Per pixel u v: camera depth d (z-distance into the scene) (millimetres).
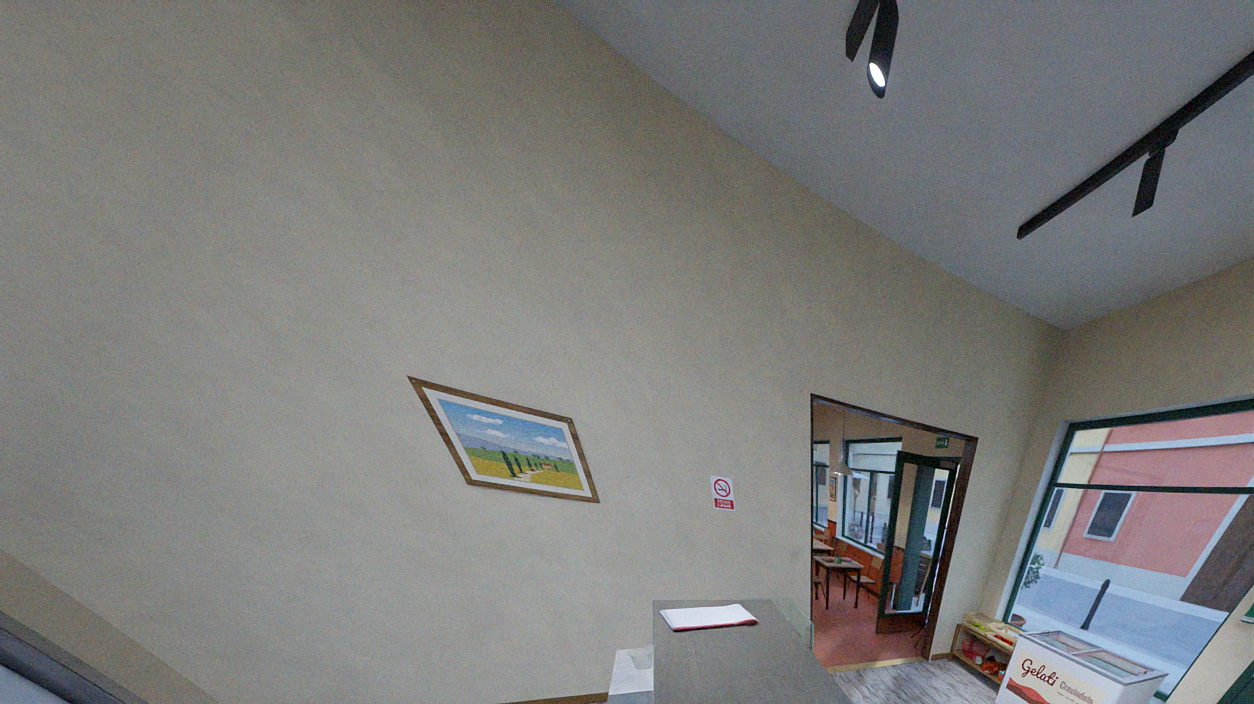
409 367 1942
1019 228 2243
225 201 1680
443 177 1787
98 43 1549
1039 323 3178
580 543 2488
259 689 2294
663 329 2198
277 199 1703
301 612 2196
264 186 1688
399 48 1676
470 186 1814
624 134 1909
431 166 1770
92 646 1978
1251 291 2403
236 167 1663
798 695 1040
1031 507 3791
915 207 2209
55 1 1519
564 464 2267
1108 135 1754
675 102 1935
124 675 2028
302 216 1728
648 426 2353
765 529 2949
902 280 2597
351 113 1686
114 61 1562
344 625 2274
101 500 1876
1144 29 1454
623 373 2208
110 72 1566
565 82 1812
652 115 1922
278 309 1788
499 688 2717
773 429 2645
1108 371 3049
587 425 2243
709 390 2397
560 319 2039
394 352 1911
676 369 2291
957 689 4091
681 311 2198
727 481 2667
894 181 2074
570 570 2537
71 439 1799
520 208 1875
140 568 1983
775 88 1780
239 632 2164
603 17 1737
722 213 2118
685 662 1123
